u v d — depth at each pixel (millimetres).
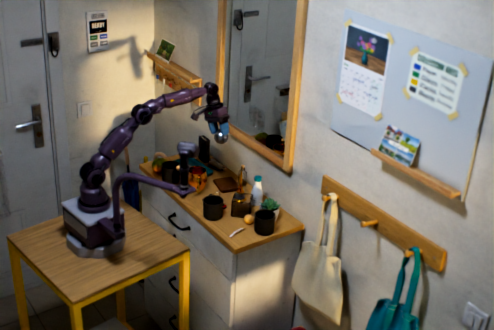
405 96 2066
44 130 3297
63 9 3098
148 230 2705
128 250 2567
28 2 2982
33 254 2501
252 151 2910
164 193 2913
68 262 2471
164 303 3212
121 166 3673
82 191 2454
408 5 1989
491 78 1797
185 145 2115
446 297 2129
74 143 3432
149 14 3389
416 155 2087
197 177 2818
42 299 3570
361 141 2288
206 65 3074
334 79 2351
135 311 3534
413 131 2075
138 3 3325
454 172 1972
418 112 2039
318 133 2496
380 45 2107
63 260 2480
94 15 3181
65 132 3358
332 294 2520
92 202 2462
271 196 2864
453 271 2079
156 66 3478
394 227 2237
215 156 3197
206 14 2973
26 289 3618
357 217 2388
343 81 2293
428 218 2120
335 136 2417
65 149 3398
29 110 3204
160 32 3388
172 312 3153
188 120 3346
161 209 2980
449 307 2127
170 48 3308
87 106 3370
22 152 3272
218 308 2725
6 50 3012
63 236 2625
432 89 1971
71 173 3495
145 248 2587
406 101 2071
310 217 2660
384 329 2300
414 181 2136
